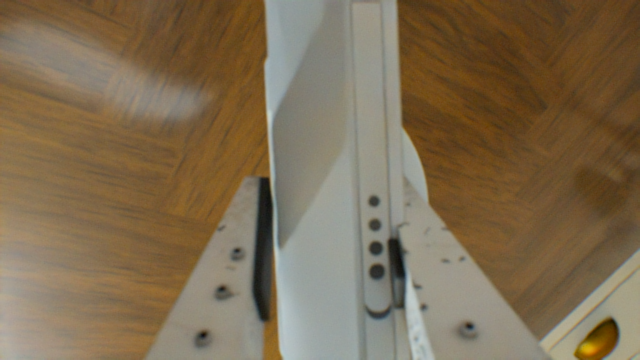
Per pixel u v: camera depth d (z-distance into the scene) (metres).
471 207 0.483
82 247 0.328
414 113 0.374
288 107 0.095
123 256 0.346
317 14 0.090
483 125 0.414
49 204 0.299
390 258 0.088
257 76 0.301
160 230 0.345
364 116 0.089
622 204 0.613
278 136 0.097
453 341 0.068
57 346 0.375
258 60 0.295
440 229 0.088
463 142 0.418
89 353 0.394
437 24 0.331
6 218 0.293
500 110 0.411
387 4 0.088
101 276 0.350
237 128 0.319
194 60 0.279
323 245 0.093
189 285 0.082
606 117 0.481
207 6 0.264
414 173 0.181
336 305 0.093
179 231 0.353
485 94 0.392
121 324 0.388
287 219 0.097
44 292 0.338
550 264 0.637
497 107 0.408
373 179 0.089
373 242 0.090
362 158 0.089
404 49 0.333
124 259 0.348
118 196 0.315
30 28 0.237
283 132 0.096
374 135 0.089
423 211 0.092
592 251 0.665
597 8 0.383
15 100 0.254
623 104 0.478
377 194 0.090
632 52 0.434
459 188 0.456
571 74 0.419
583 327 0.908
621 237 0.675
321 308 0.094
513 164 0.467
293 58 0.093
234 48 0.284
